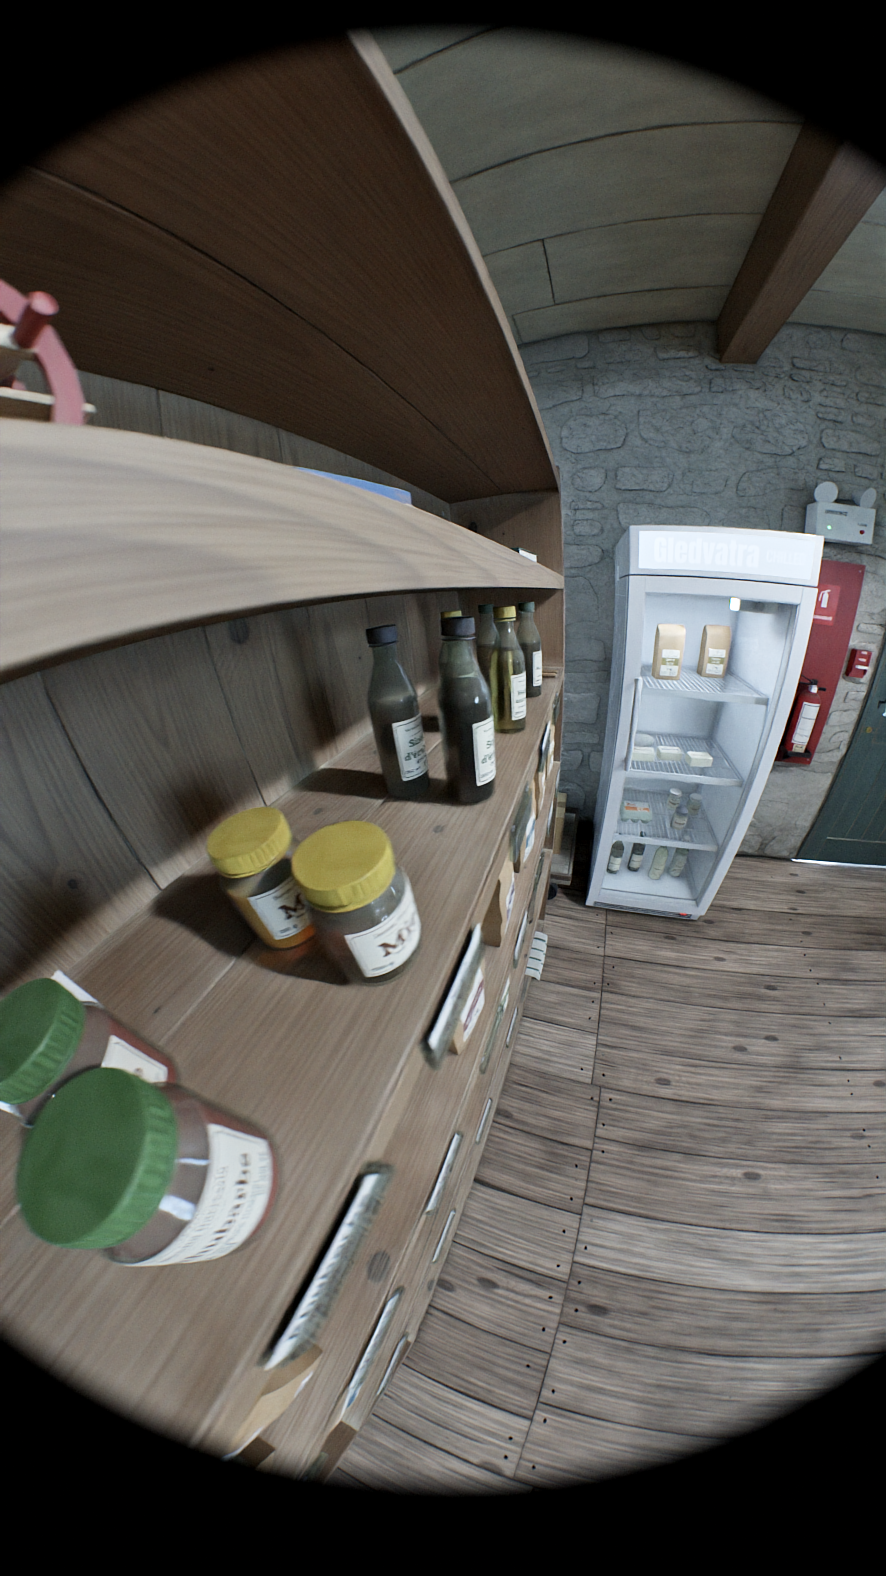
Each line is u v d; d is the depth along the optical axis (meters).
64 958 0.185
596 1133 0.759
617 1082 0.891
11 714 0.156
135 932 0.230
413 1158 0.267
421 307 0.171
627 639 0.973
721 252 0.391
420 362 0.246
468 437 0.438
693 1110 0.741
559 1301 0.366
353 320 0.176
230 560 0.053
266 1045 0.159
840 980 0.929
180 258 0.080
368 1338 0.107
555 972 1.340
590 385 1.001
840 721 1.189
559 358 0.974
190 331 0.139
